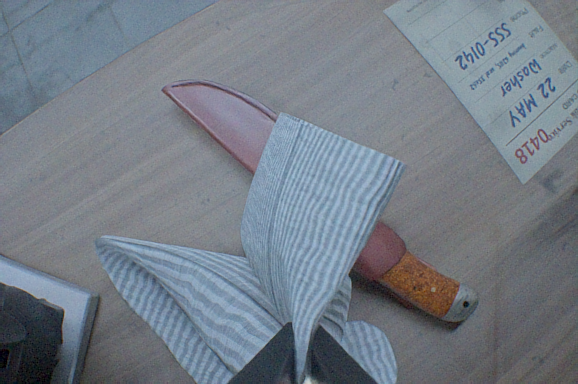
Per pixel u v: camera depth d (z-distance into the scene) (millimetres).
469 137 302
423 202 296
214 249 292
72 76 1271
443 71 307
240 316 157
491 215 295
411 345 283
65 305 269
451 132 303
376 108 305
